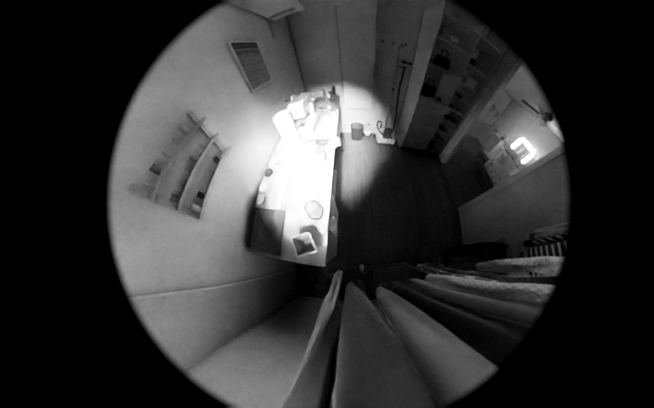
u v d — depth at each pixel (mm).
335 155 1676
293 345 251
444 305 97
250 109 410
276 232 528
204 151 195
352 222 1299
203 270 186
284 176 673
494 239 429
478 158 1306
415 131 1263
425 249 1084
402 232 1202
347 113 1498
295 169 684
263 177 693
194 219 197
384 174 1496
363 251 1171
